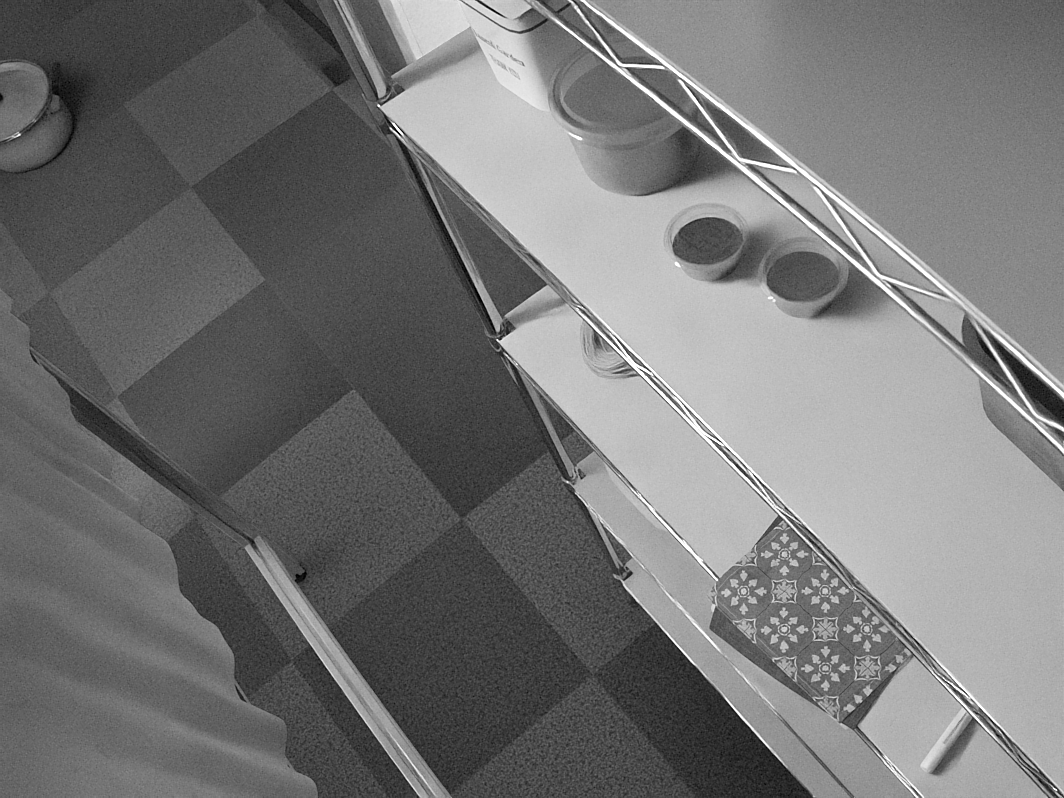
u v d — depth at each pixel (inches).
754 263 27.14
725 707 77.06
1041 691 24.07
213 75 95.36
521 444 82.78
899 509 25.24
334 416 83.98
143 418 84.65
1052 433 13.02
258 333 86.48
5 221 91.31
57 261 89.71
